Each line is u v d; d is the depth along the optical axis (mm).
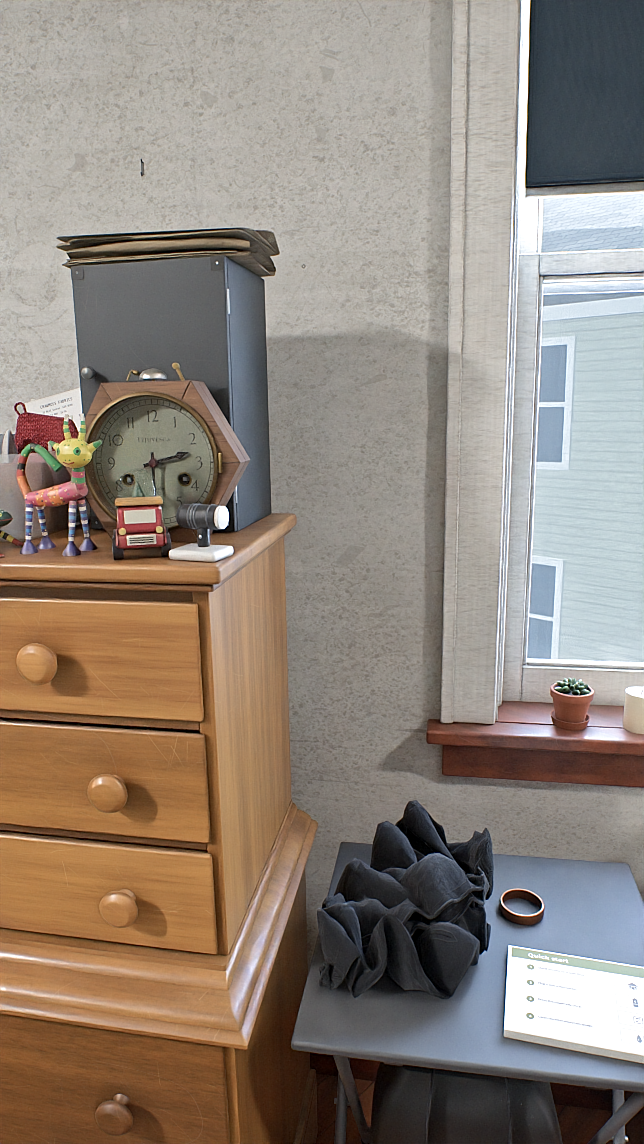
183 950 929
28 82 1252
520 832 1398
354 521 1322
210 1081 881
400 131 1169
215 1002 870
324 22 1153
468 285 1185
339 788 1444
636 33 1092
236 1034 843
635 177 1136
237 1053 887
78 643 847
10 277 1334
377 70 1155
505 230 1158
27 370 1367
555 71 1124
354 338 1253
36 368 1363
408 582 1330
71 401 1197
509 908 1112
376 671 1377
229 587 893
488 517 1261
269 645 1105
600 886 1157
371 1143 1099
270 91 1189
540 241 1314
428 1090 1076
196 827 874
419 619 1341
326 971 935
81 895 927
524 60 1248
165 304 943
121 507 805
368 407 1274
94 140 1255
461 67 1110
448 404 1224
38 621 850
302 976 1312
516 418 1335
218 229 917
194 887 894
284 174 1214
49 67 1240
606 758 1319
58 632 849
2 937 954
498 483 1246
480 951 1007
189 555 806
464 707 1343
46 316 1338
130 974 908
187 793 866
